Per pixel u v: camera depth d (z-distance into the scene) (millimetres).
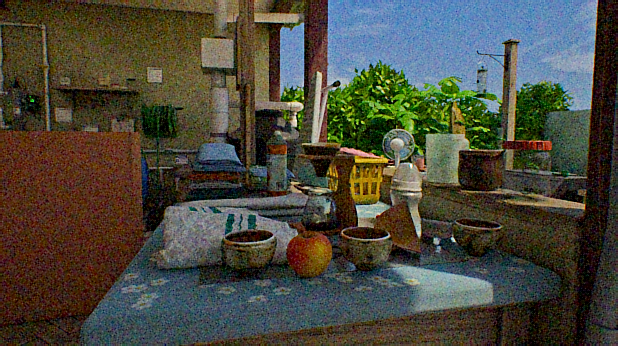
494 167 694
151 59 3543
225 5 2064
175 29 3574
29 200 1964
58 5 3319
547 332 520
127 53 3488
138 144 2373
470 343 508
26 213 1963
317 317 401
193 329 369
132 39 3488
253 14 2081
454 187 763
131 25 3478
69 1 3329
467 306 450
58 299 2045
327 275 471
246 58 2091
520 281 468
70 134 2004
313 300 404
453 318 498
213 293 416
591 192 462
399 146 2839
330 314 405
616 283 403
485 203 642
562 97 11142
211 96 2062
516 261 530
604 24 443
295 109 2395
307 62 2042
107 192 2087
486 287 454
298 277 464
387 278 462
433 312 440
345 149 1487
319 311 401
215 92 2053
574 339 489
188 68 3631
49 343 1810
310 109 1783
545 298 480
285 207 831
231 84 3745
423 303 433
